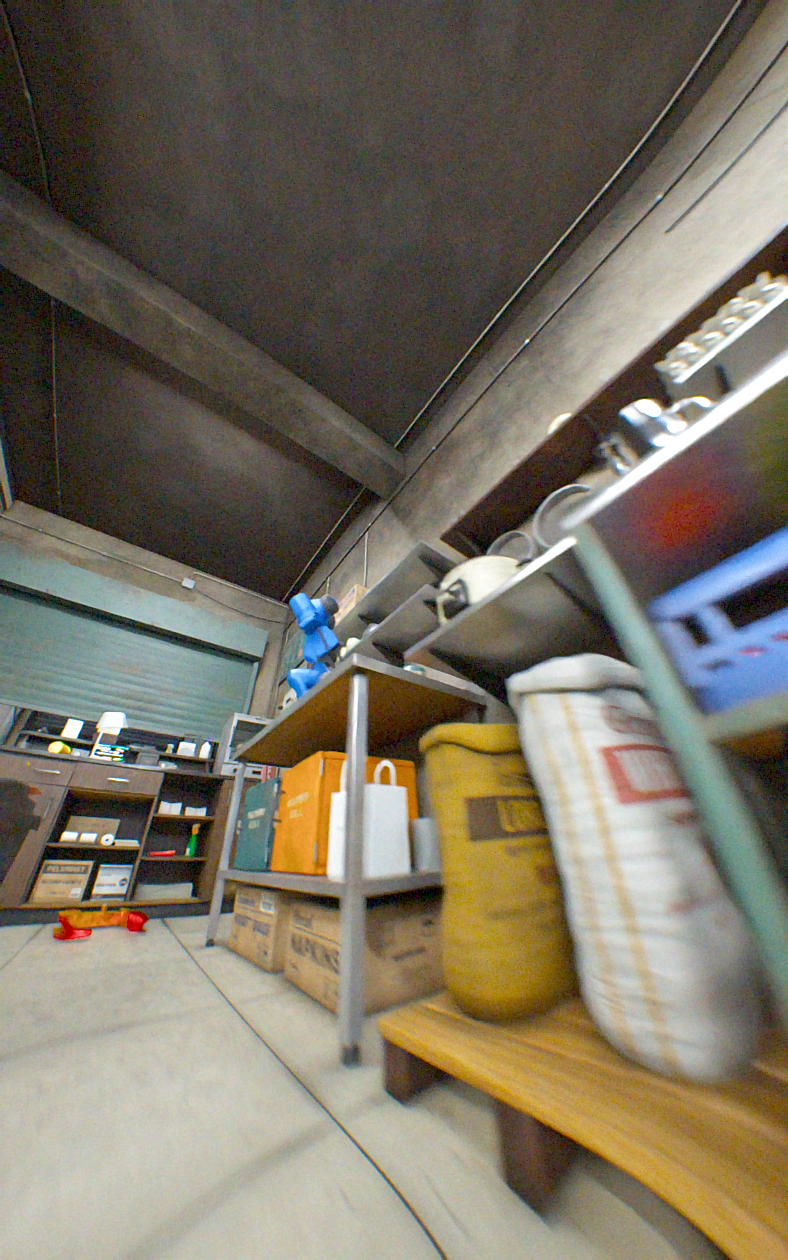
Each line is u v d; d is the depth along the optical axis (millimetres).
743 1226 194
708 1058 288
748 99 1126
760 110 1062
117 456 2725
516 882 543
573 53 1249
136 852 2181
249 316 2042
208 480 3015
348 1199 292
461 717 1360
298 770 1177
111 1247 276
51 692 2463
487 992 457
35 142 1350
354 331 2171
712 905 378
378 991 729
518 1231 260
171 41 1193
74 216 1534
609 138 1431
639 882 375
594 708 518
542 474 1258
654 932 347
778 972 207
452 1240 258
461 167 1523
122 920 1585
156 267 1764
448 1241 257
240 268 1827
